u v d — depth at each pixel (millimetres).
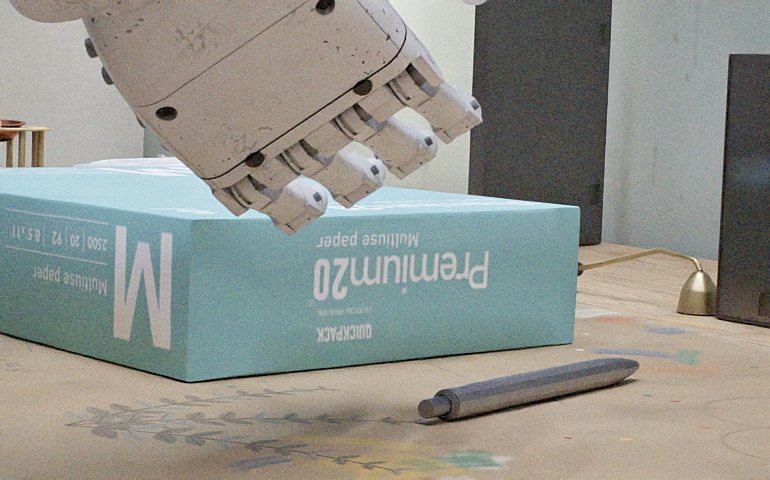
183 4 494
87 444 553
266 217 683
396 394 659
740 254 896
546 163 1263
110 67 508
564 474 534
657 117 1311
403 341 735
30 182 830
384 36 525
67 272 727
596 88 1296
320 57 520
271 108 528
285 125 536
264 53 512
